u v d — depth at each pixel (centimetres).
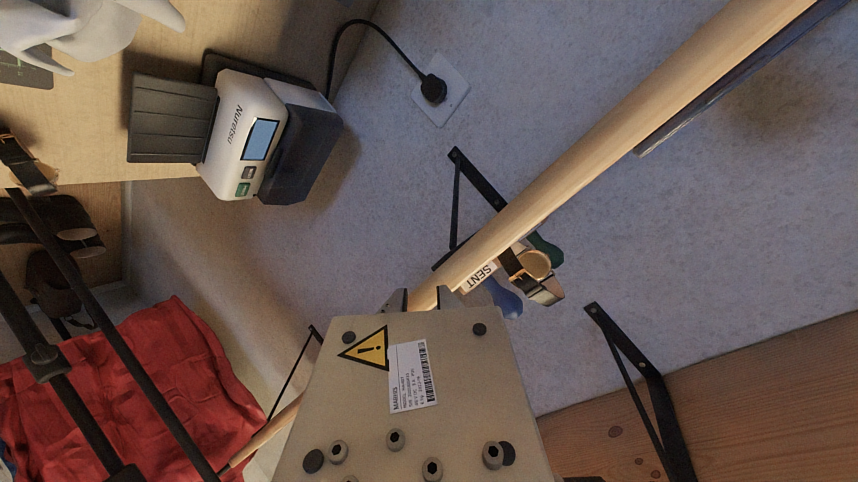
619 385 47.7
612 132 14.5
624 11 34.0
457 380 10.4
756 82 30.8
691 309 39.7
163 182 104.9
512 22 39.6
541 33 38.4
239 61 38.5
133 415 85.7
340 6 43.3
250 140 38.3
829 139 29.6
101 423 78.6
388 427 9.2
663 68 12.9
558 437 48.4
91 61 27.6
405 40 47.3
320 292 79.5
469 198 50.3
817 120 29.6
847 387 27.3
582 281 45.5
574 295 46.8
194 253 110.6
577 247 44.3
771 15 11.1
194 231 104.9
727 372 36.8
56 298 115.8
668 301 40.8
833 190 30.5
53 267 114.4
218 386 98.7
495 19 40.4
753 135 32.1
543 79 39.9
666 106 13.2
